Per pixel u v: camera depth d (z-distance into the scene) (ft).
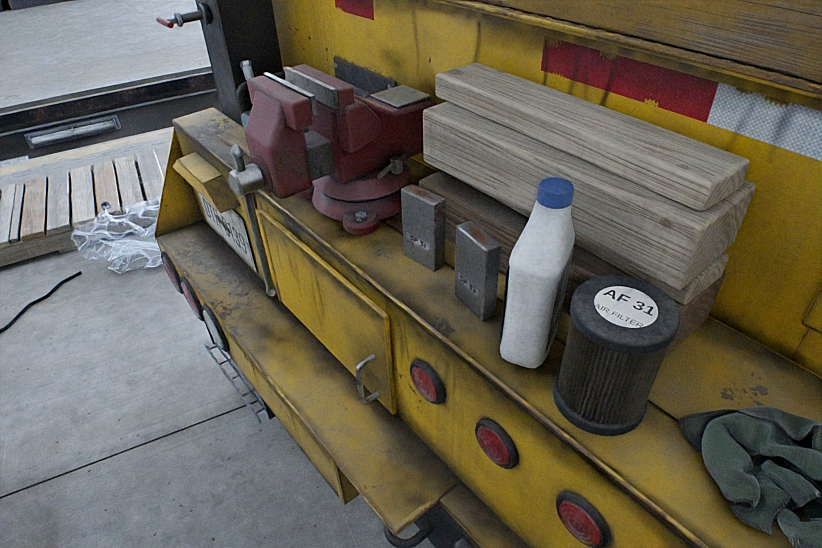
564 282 2.204
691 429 1.967
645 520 1.857
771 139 1.972
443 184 2.941
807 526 1.596
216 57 4.324
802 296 2.121
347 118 2.744
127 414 5.897
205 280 4.417
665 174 1.933
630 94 2.343
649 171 1.981
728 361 2.281
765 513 1.705
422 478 2.988
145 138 11.583
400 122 3.117
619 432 2.011
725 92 2.030
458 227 2.408
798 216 2.010
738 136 2.063
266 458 5.425
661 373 2.246
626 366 1.809
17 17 21.835
